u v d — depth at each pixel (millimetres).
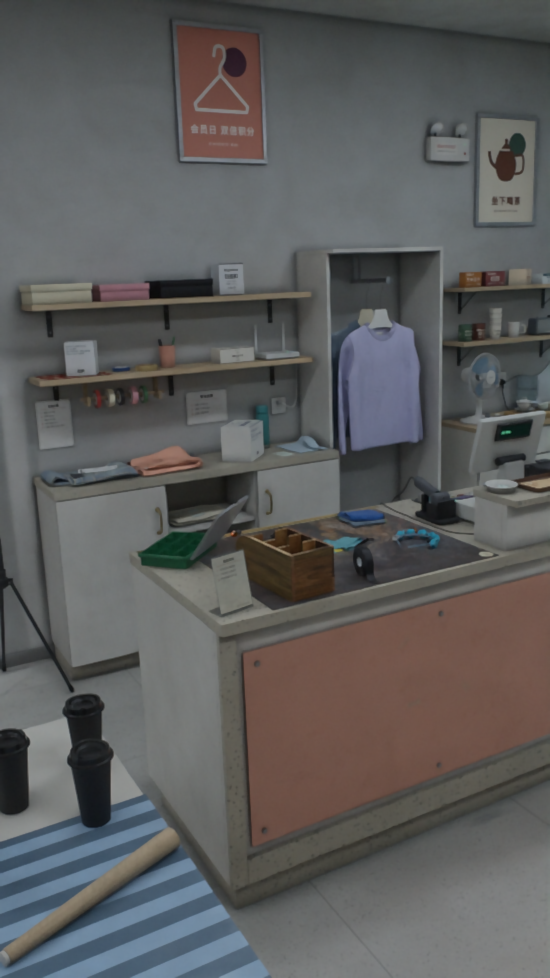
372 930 2339
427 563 2564
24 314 3763
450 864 2587
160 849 1404
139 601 2759
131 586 3852
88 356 3755
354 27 4259
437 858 2616
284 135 4191
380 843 2657
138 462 4032
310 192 4319
